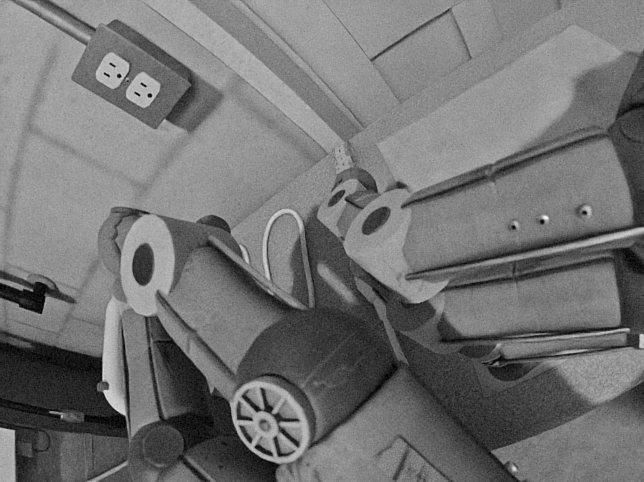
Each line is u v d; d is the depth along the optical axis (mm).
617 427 511
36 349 814
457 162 247
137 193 395
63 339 768
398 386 51
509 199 56
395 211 82
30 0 130
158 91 245
